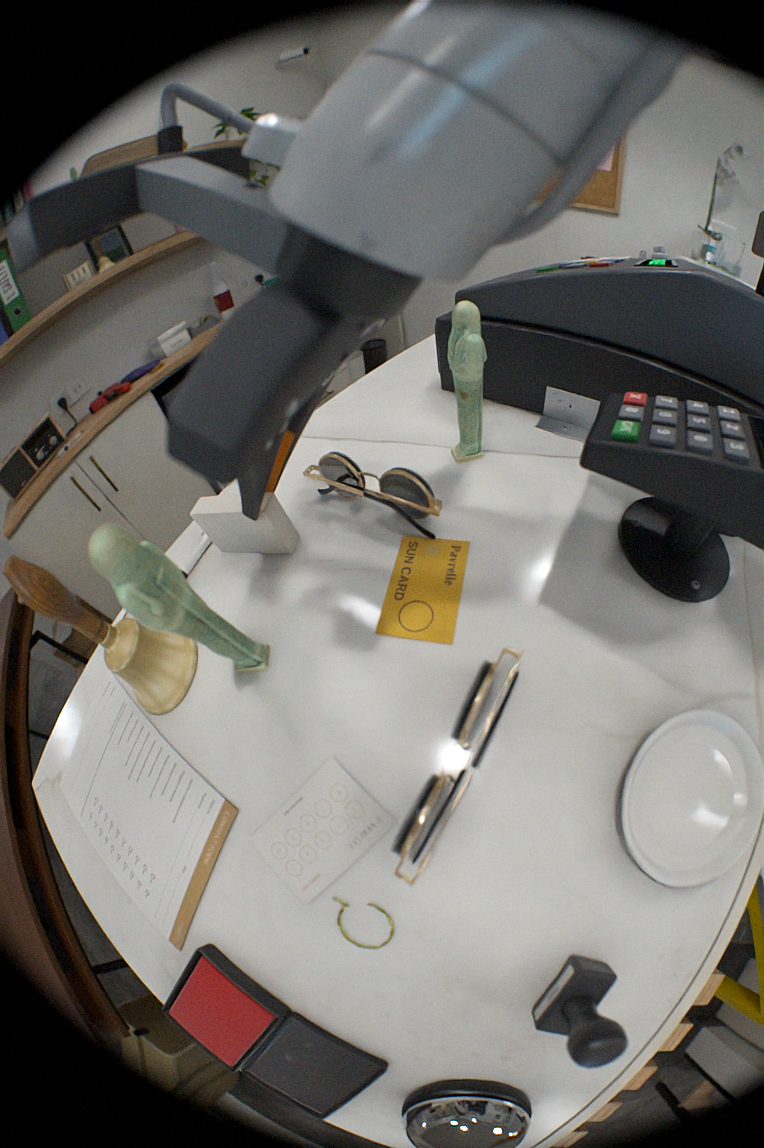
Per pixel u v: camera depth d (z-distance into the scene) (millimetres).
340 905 134
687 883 114
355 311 86
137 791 157
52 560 618
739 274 731
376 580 250
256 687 208
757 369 194
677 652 208
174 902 115
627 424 182
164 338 781
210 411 72
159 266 660
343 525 281
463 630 227
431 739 190
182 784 165
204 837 147
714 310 180
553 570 248
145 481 891
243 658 197
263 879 139
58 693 1017
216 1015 60
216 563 268
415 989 103
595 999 80
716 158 355
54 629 803
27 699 367
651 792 159
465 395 253
